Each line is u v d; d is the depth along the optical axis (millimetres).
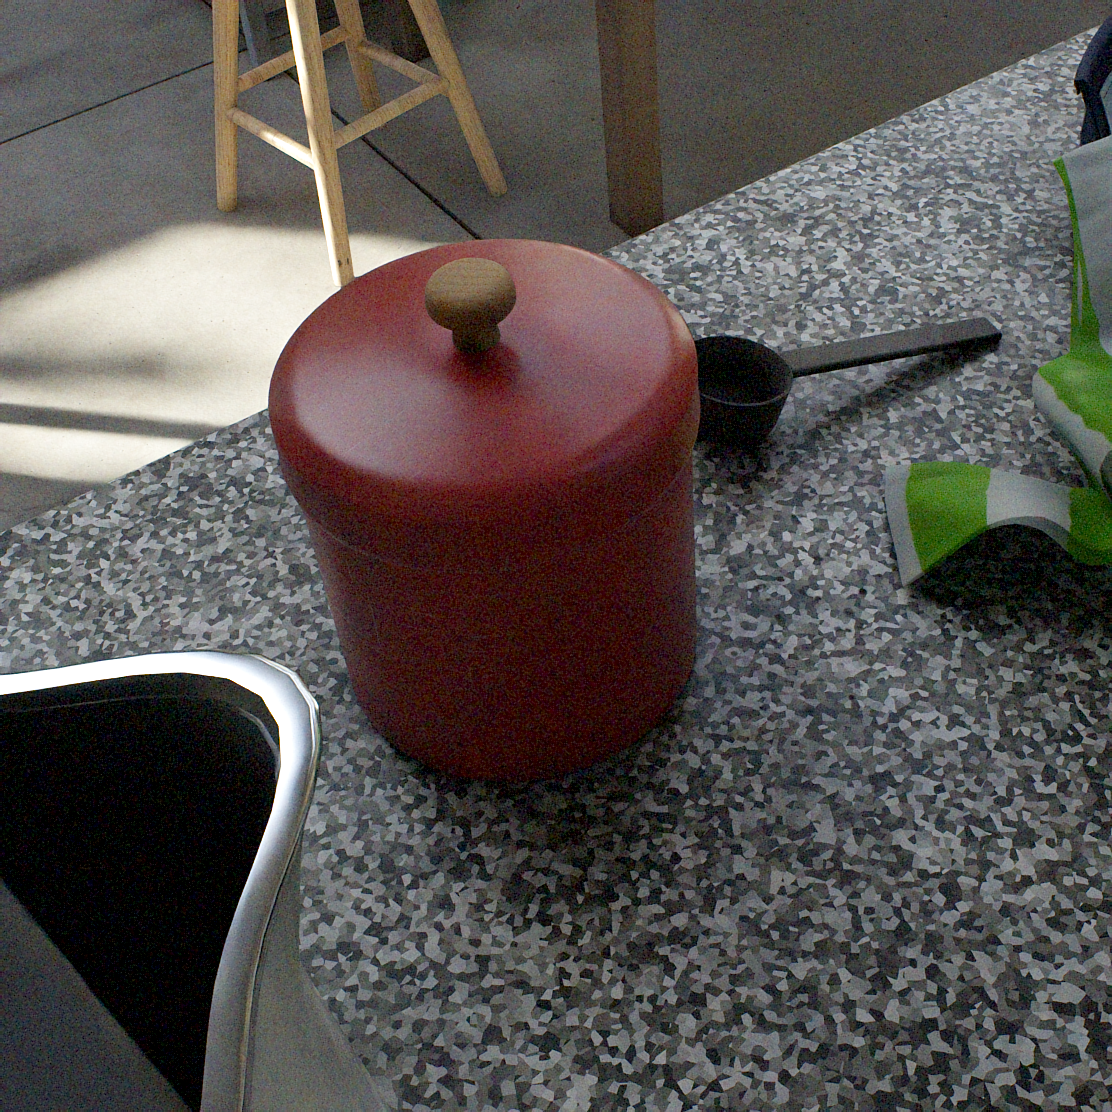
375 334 381
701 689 440
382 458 354
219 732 181
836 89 2342
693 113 2326
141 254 2187
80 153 2387
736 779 418
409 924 395
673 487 379
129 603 479
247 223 2218
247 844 182
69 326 2085
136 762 187
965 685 433
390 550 359
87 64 2580
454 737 410
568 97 2384
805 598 460
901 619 451
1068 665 435
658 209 2113
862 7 2508
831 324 545
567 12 2569
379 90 2443
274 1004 159
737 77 2387
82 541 500
